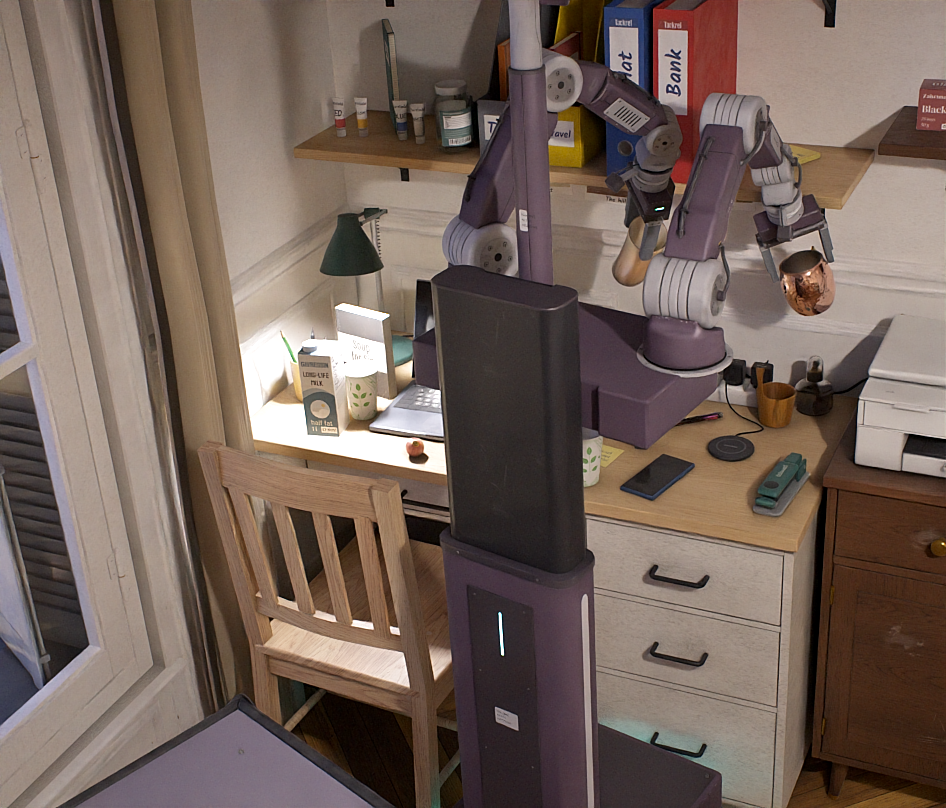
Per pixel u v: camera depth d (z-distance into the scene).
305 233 3.220
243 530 2.694
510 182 2.320
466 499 2.285
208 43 2.807
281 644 2.863
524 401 2.125
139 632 2.937
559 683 2.317
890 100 2.758
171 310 2.640
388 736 3.292
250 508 2.658
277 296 3.167
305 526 3.417
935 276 2.853
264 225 3.079
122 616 2.879
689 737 2.906
